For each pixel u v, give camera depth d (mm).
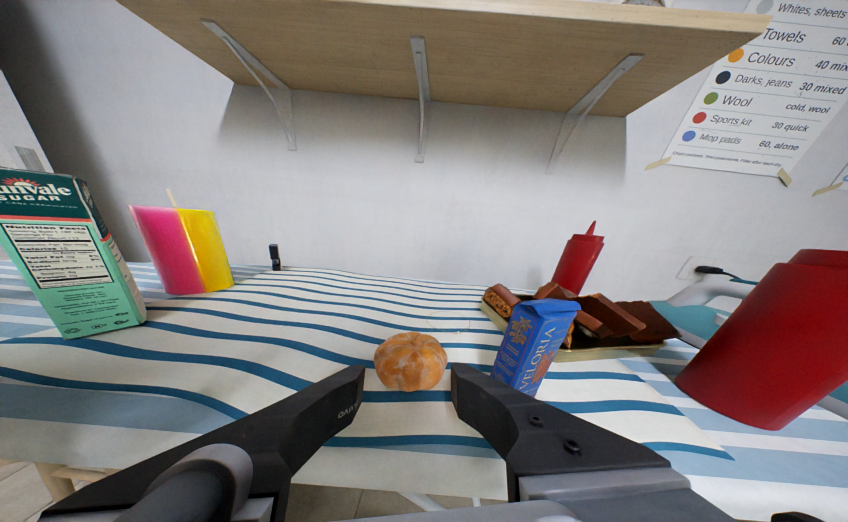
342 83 414
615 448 54
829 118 415
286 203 549
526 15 251
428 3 251
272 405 72
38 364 141
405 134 472
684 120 430
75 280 158
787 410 138
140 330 187
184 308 233
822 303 123
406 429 122
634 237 529
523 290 443
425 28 280
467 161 485
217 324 209
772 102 411
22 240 138
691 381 174
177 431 110
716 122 428
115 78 464
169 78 458
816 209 480
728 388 154
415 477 105
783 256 525
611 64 307
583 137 454
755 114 419
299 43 326
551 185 494
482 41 291
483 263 581
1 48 455
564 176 485
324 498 567
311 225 569
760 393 143
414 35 292
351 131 476
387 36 298
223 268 291
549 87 368
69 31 436
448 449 114
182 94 468
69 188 144
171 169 533
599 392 167
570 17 249
